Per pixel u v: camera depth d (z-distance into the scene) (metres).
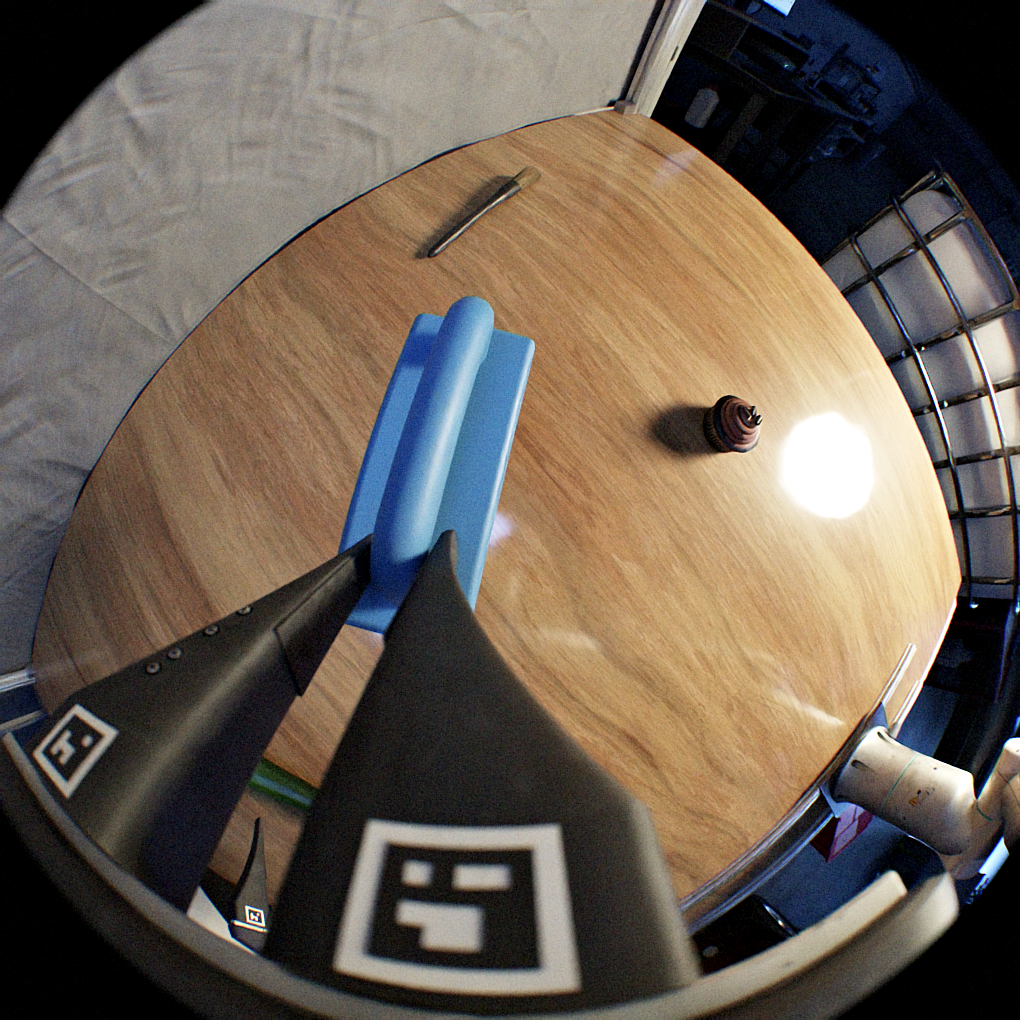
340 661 0.360
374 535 0.118
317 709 0.353
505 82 0.303
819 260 0.774
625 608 0.390
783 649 0.407
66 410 0.225
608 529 0.393
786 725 0.403
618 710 0.383
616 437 0.399
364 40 0.139
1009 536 0.375
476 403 0.172
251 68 0.095
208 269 0.304
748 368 0.423
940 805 0.150
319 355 0.375
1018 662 0.616
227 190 0.230
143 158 0.098
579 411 0.397
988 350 0.308
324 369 0.375
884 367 0.464
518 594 0.381
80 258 0.118
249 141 0.191
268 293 0.372
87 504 0.325
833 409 0.437
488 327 0.140
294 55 0.112
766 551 0.410
